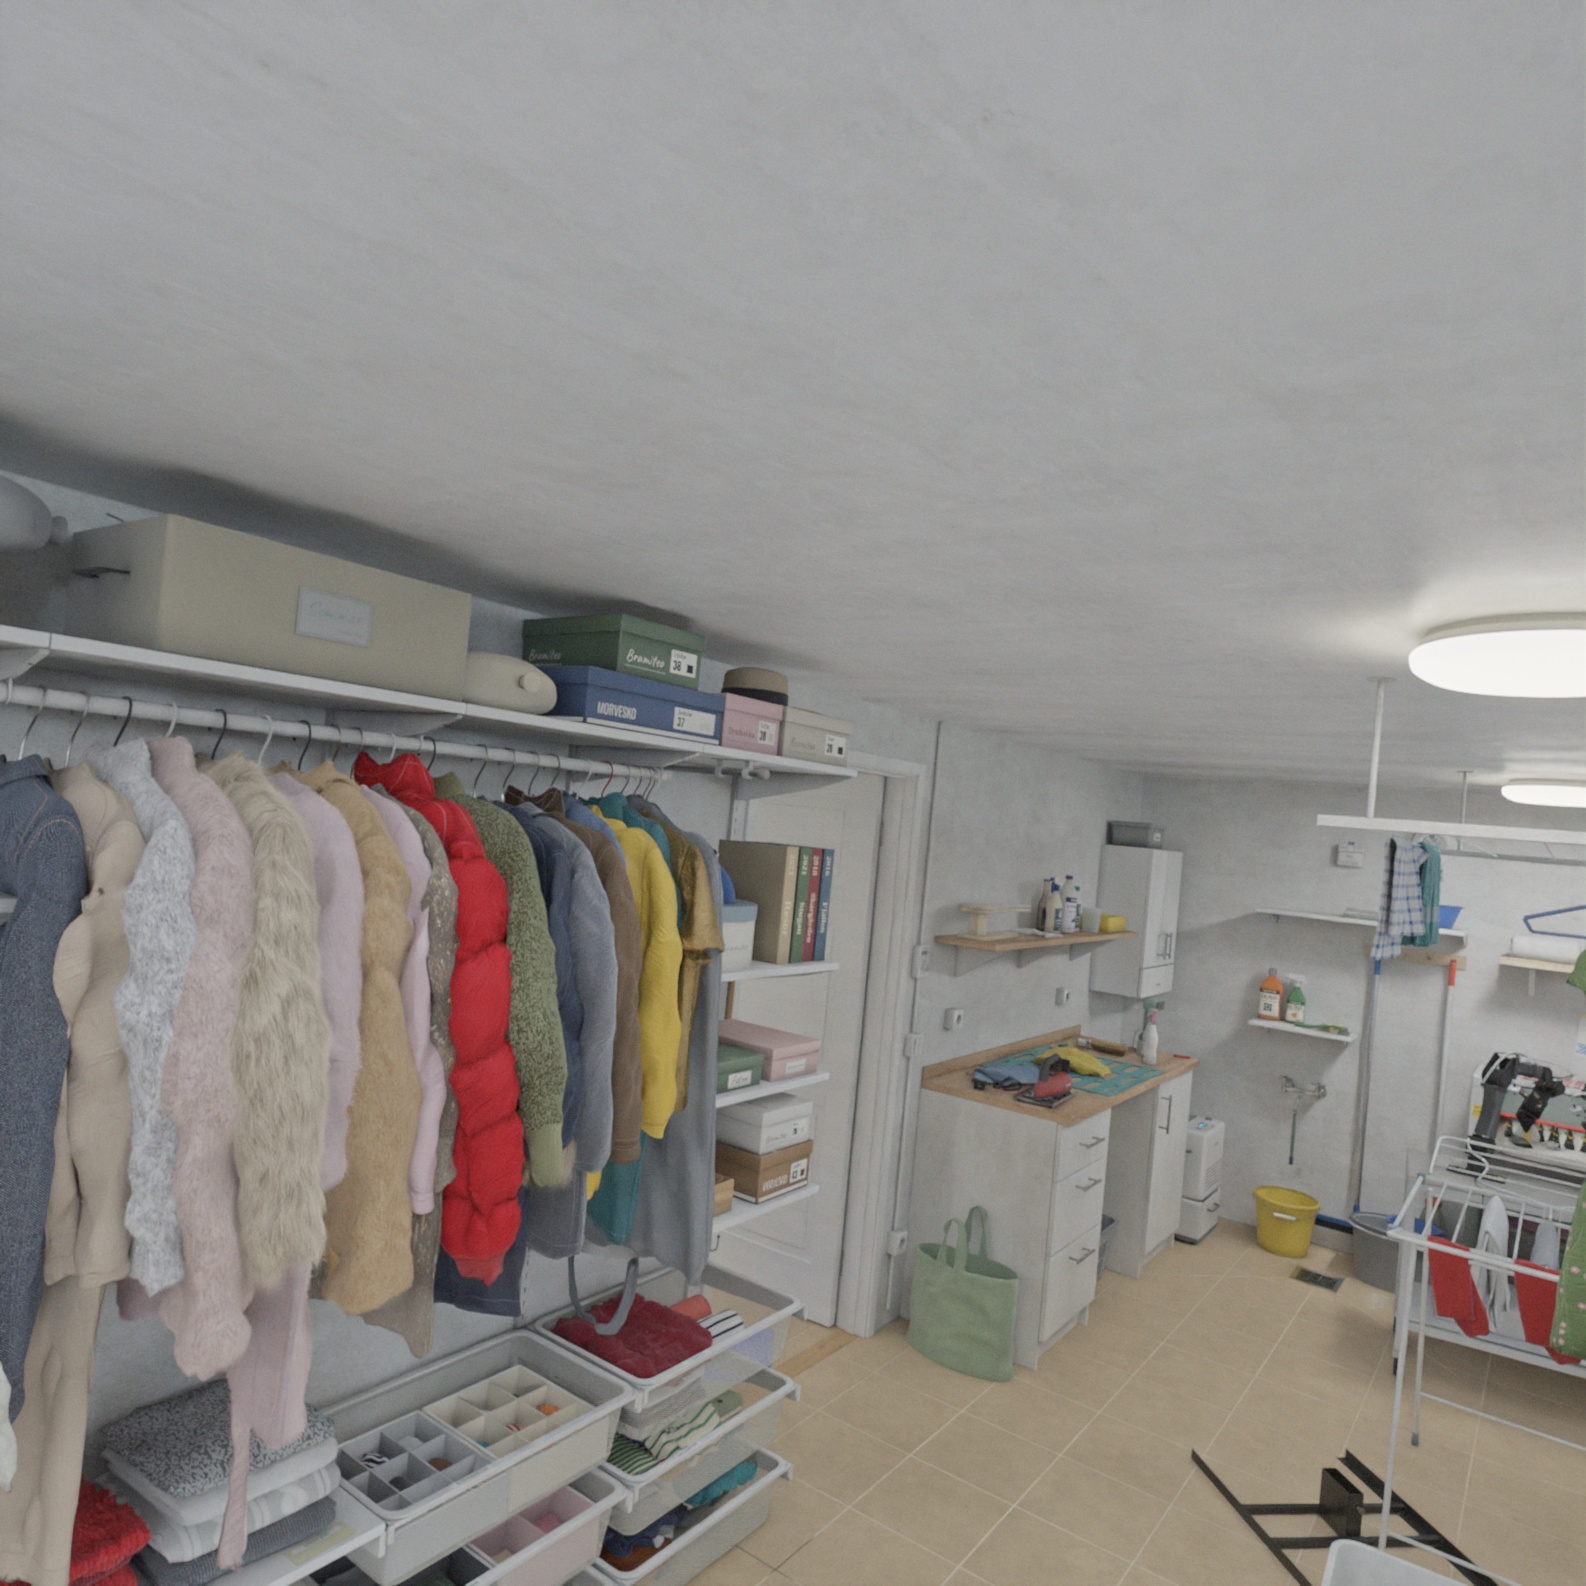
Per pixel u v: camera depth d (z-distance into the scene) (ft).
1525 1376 13.363
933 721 13.107
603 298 2.909
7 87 2.222
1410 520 4.107
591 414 3.796
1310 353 2.845
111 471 5.168
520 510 5.180
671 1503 8.752
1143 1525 9.703
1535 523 4.009
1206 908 18.693
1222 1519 9.900
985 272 2.590
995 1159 12.800
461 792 6.157
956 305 2.765
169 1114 4.174
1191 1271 15.729
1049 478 4.015
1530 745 10.312
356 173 2.418
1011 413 3.435
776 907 8.815
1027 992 15.935
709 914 7.091
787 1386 9.111
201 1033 4.246
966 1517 9.581
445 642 5.963
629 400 3.630
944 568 5.537
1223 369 2.986
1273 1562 9.359
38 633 4.345
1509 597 5.074
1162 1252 16.370
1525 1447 11.673
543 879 6.188
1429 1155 14.156
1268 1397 12.237
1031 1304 12.419
